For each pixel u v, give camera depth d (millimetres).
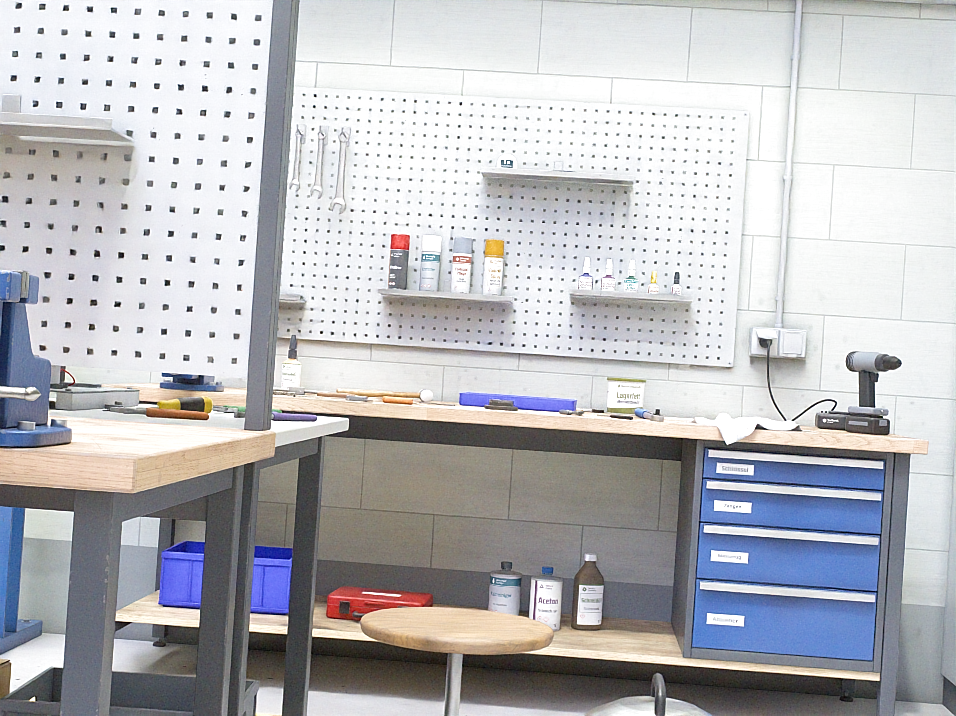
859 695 5085
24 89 2413
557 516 5163
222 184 2389
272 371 2417
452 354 5196
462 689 4804
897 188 5105
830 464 4390
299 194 5221
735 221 5120
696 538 4437
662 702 2523
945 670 5010
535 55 5194
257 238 2380
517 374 5180
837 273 5114
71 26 2410
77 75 2408
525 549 5169
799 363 5118
